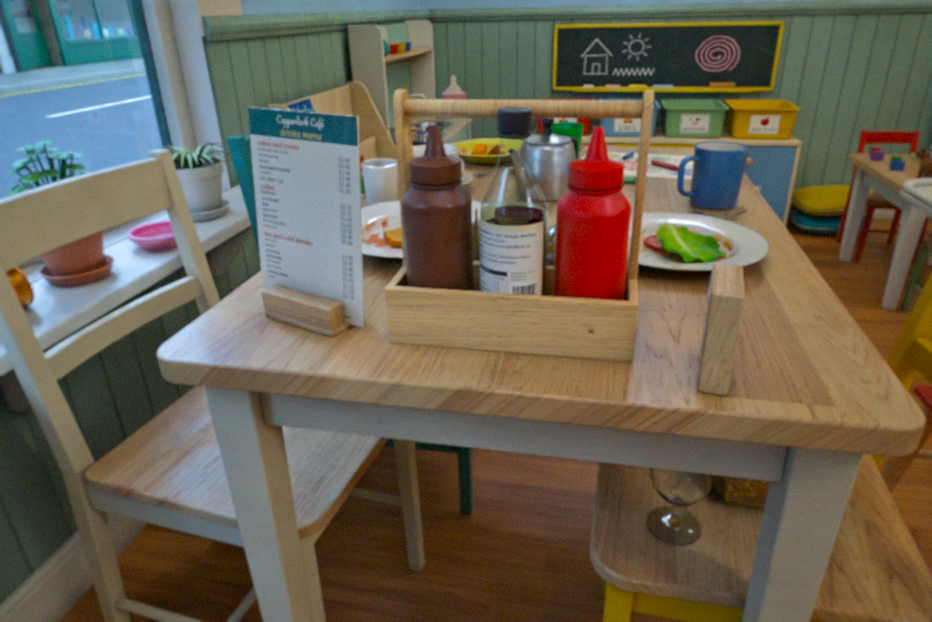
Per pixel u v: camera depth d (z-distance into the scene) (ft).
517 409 1.857
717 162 3.282
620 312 1.913
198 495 2.893
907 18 9.819
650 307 2.333
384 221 3.223
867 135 9.326
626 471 2.981
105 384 4.348
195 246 3.774
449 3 11.056
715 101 10.631
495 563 4.380
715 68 10.577
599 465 3.028
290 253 2.260
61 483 4.039
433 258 1.995
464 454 4.571
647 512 2.738
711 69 10.595
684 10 10.331
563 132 4.006
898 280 7.614
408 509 4.092
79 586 4.178
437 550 4.496
